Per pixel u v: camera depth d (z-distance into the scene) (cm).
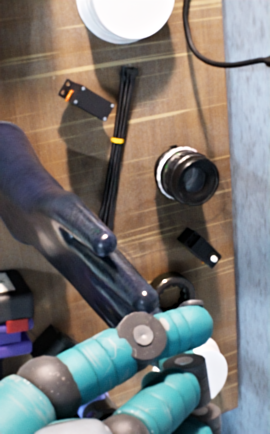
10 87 62.6
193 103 71.9
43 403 17.9
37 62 63.0
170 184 68.0
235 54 72.0
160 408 19.3
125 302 35.7
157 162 70.7
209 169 68.5
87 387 19.1
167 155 69.6
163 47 68.2
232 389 88.3
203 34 69.8
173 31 68.2
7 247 67.7
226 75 74.9
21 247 68.3
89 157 68.5
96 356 19.5
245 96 72.3
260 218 75.6
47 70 63.7
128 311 38.6
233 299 83.1
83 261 40.3
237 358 89.7
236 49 71.6
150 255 75.6
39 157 66.2
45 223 45.5
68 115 66.1
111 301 40.4
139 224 73.7
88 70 65.5
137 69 66.7
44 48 62.9
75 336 74.6
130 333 20.3
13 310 62.6
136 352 20.1
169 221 75.3
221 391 87.5
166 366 22.0
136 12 62.4
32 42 62.2
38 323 72.0
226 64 63.1
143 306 34.4
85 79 65.7
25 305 63.0
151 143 71.2
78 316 74.0
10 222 63.4
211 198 76.8
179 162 67.6
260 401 86.1
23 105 63.8
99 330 75.8
